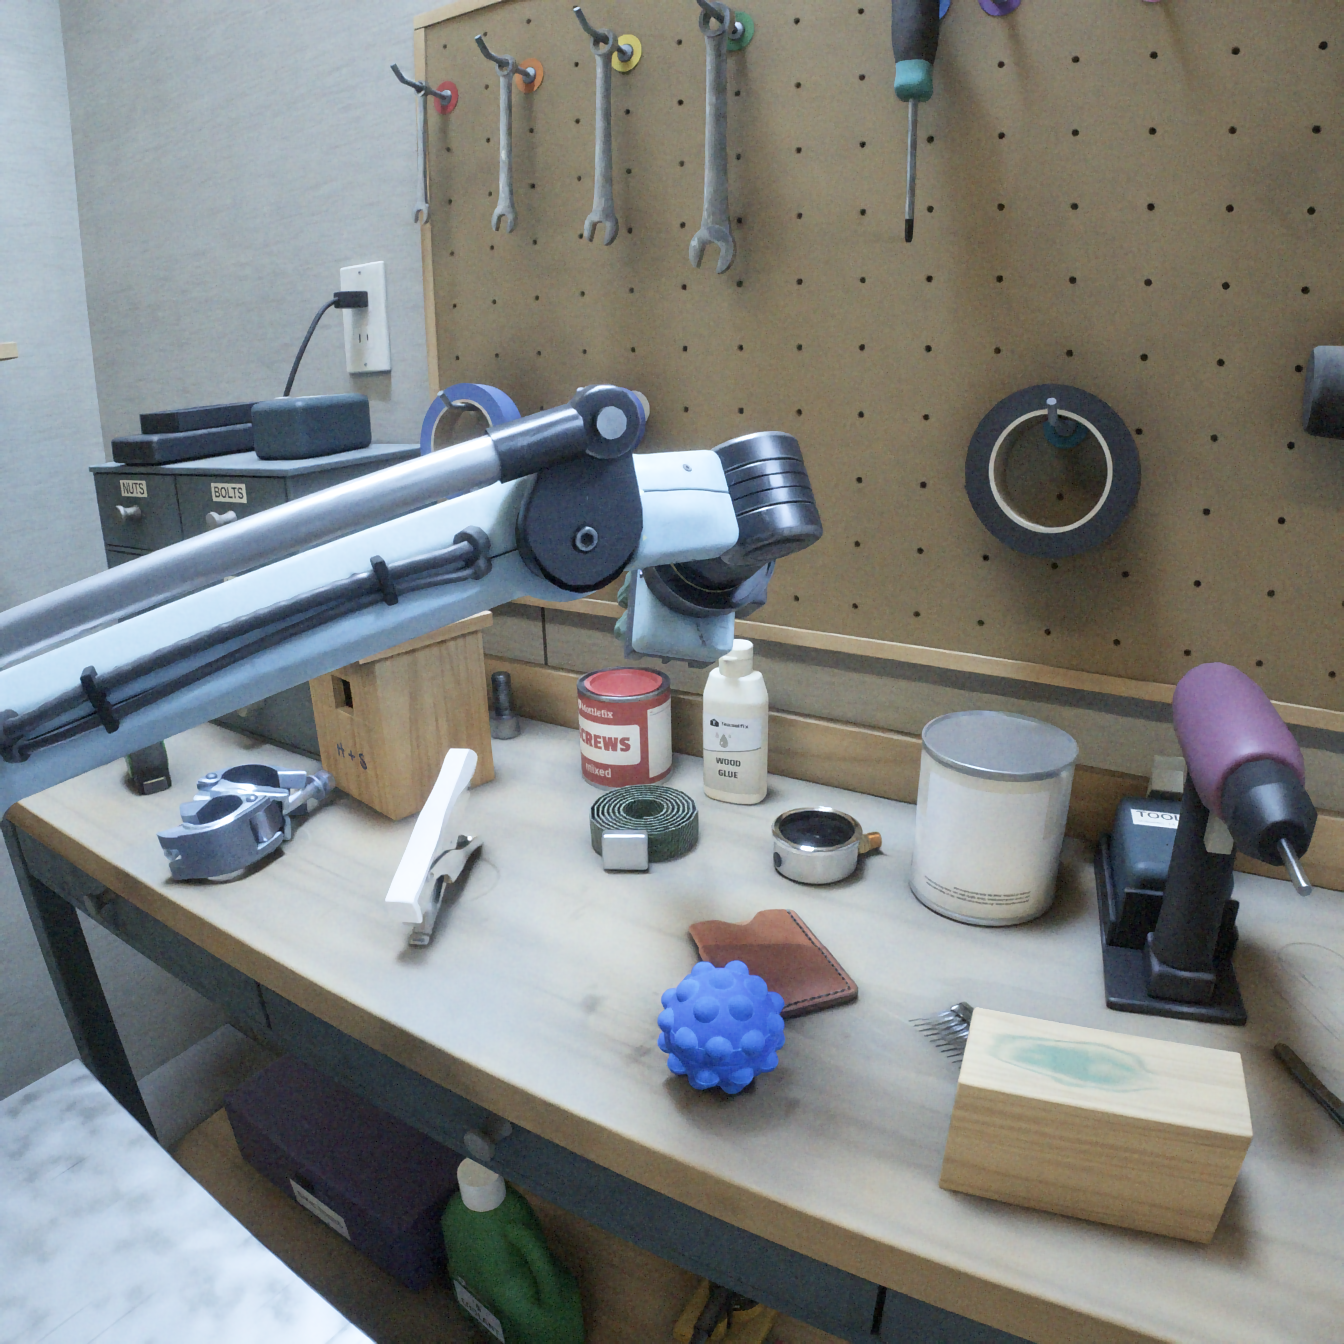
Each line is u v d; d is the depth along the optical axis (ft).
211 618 0.963
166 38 3.325
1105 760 2.290
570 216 2.538
